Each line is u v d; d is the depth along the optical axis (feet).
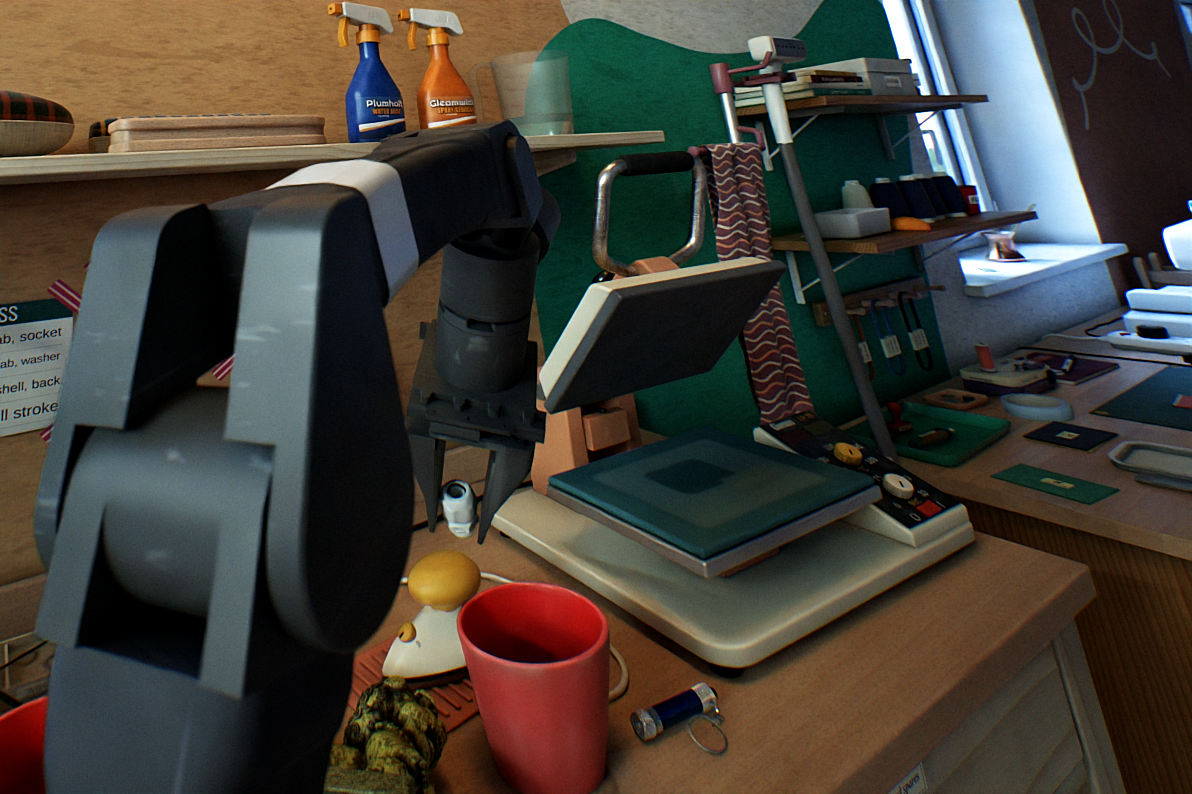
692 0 5.033
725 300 2.515
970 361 5.515
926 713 1.727
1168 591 3.024
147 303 0.710
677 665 1.939
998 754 1.918
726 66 4.038
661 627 2.017
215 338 0.785
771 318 3.392
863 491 2.257
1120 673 3.135
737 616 1.989
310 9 3.502
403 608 2.292
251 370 0.623
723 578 2.175
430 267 3.440
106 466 0.651
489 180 1.227
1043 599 2.101
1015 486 3.516
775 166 4.982
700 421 4.011
